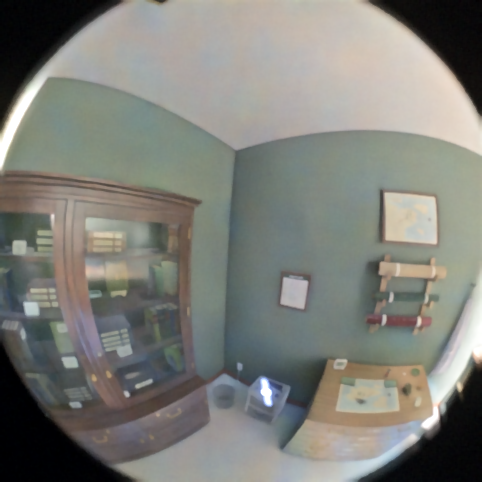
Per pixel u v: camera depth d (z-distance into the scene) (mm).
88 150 553
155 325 708
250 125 1214
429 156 577
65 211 342
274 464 346
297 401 1133
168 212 760
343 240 1087
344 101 706
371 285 938
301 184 1285
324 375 848
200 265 1409
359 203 1012
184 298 862
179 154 1127
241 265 1619
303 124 1100
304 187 1270
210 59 515
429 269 587
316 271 1202
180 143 1115
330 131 1105
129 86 570
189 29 271
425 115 375
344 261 1077
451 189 466
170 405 568
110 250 623
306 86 678
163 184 1053
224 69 603
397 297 735
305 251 1261
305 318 1225
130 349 607
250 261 1560
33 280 270
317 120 1006
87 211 426
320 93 708
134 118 749
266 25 272
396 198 821
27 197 170
